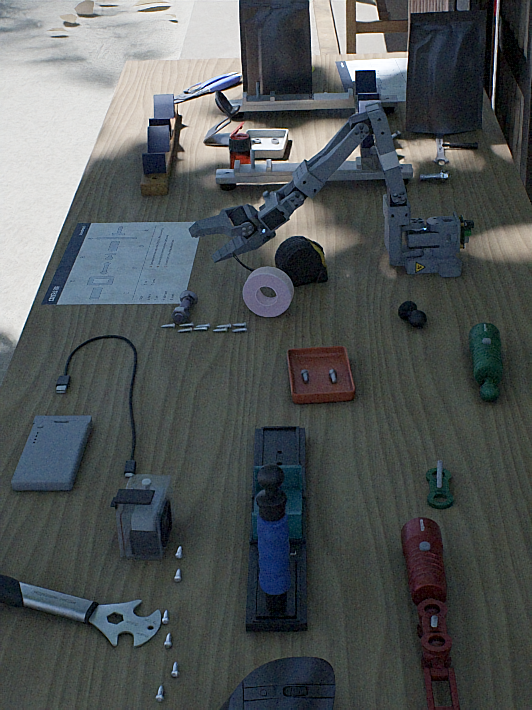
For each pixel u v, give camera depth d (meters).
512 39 3.482
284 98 2.590
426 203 2.190
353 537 1.400
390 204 1.908
